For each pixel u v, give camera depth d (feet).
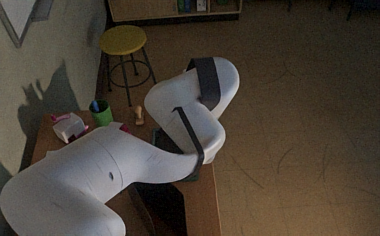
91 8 7.690
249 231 6.045
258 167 6.785
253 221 6.148
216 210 3.473
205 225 3.386
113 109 4.310
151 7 9.005
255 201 6.369
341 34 9.146
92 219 0.983
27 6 4.177
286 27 9.373
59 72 5.392
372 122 7.345
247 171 6.742
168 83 1.529
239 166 6.814
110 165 1.199
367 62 8.466
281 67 8.424
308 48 8.824
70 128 3.874
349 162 6.779
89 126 4.167
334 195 6.379
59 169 1.090
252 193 6.465
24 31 4.039
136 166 1.301
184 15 9.279
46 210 0.983
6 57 3.692
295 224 6.085
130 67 8.620
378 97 7.764
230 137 7.230
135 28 7.011
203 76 1.541
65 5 5.827
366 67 8.359
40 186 1.028
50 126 4.196
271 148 7.034
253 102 7.776
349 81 8.084
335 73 8.254
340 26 9.359
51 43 5.092
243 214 6.232
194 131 1.530
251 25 9.467
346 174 6.625
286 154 6.937
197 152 1.440
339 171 6.669
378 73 8.227
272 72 8.328
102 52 8.567
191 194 3.586
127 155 1.254
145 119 4.193
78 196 1.040
